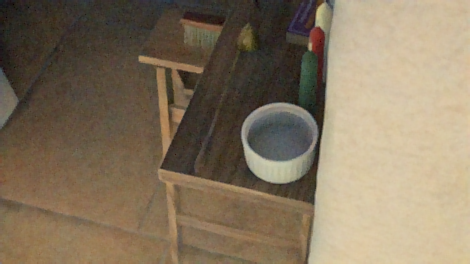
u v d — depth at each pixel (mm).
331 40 330
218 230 1547
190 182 723
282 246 1513
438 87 320
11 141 1957
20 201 1816
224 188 710
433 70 311
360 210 439
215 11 2305
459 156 360
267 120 732
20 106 2049
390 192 411
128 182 1839
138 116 1999
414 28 294
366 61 321
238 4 901
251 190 699
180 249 1652
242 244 1693
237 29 867
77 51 2202
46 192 1830
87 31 2267
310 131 710
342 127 372
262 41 850
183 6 2331
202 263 1663
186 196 1799
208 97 789
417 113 339
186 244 1704
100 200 1804
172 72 1416
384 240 463
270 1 902
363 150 382
